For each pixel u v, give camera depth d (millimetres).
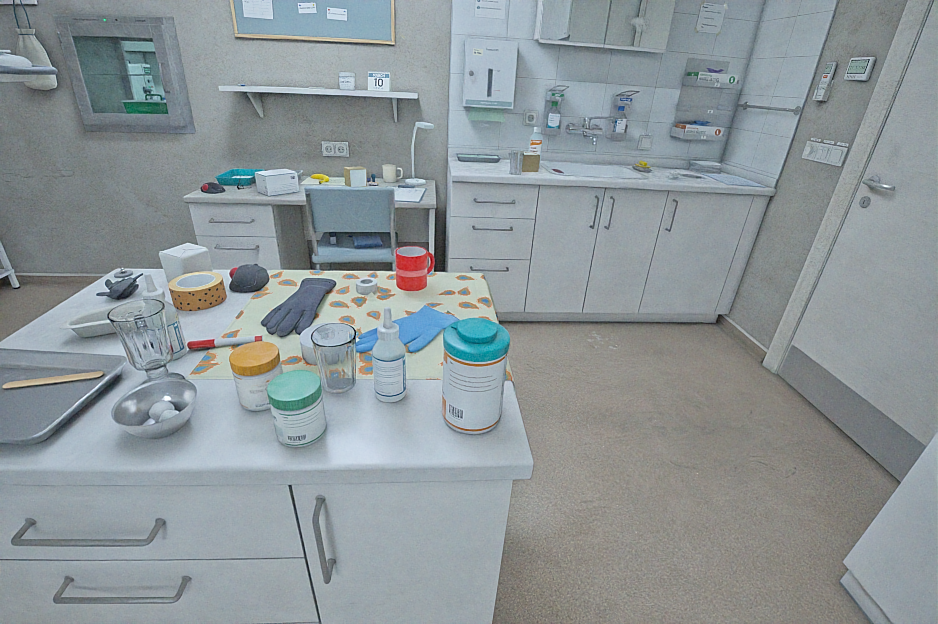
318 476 607
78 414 658
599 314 2688
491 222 2291
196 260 1054
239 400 694
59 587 722
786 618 1190
